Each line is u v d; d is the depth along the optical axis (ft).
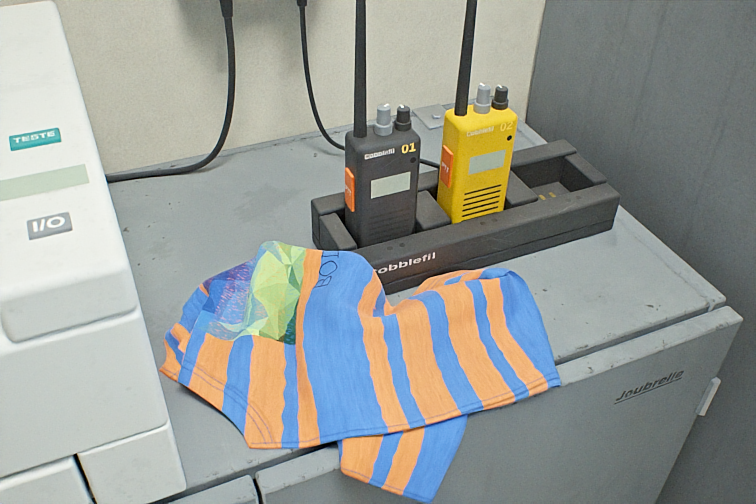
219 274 2.109
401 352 1.900
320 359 1.874
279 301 2.016
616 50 2.645
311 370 1.846
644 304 2.167
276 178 2.633
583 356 2.027
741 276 2.369
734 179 2.298
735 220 2.334
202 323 1.944
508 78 3.152
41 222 1.292
